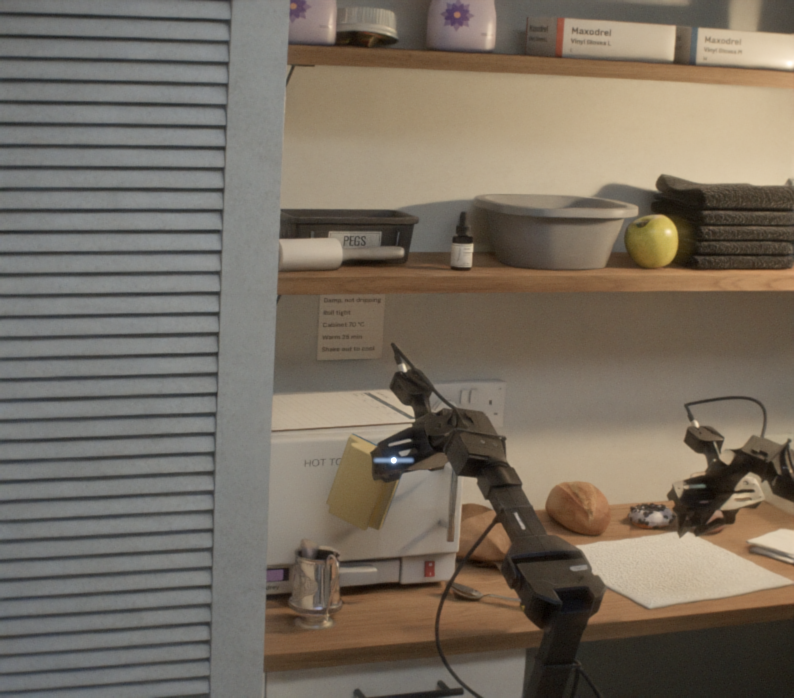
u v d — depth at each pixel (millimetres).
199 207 1902
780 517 2984
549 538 1956
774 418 3111
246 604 2035
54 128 1827
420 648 2297
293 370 2737
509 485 2033
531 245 2612
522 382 2897
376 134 2695
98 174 1855
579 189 2851
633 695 3141
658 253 2677
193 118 1875
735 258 2741
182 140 1877
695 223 2710
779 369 3090
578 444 2967
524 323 2872
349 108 2668
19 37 1792
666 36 2644
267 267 1945
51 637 1961
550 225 2594
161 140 1868
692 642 3163
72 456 1914
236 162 1903
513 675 2387
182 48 1856
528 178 2812
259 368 1970
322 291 2444
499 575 2593
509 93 2763
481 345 2851
